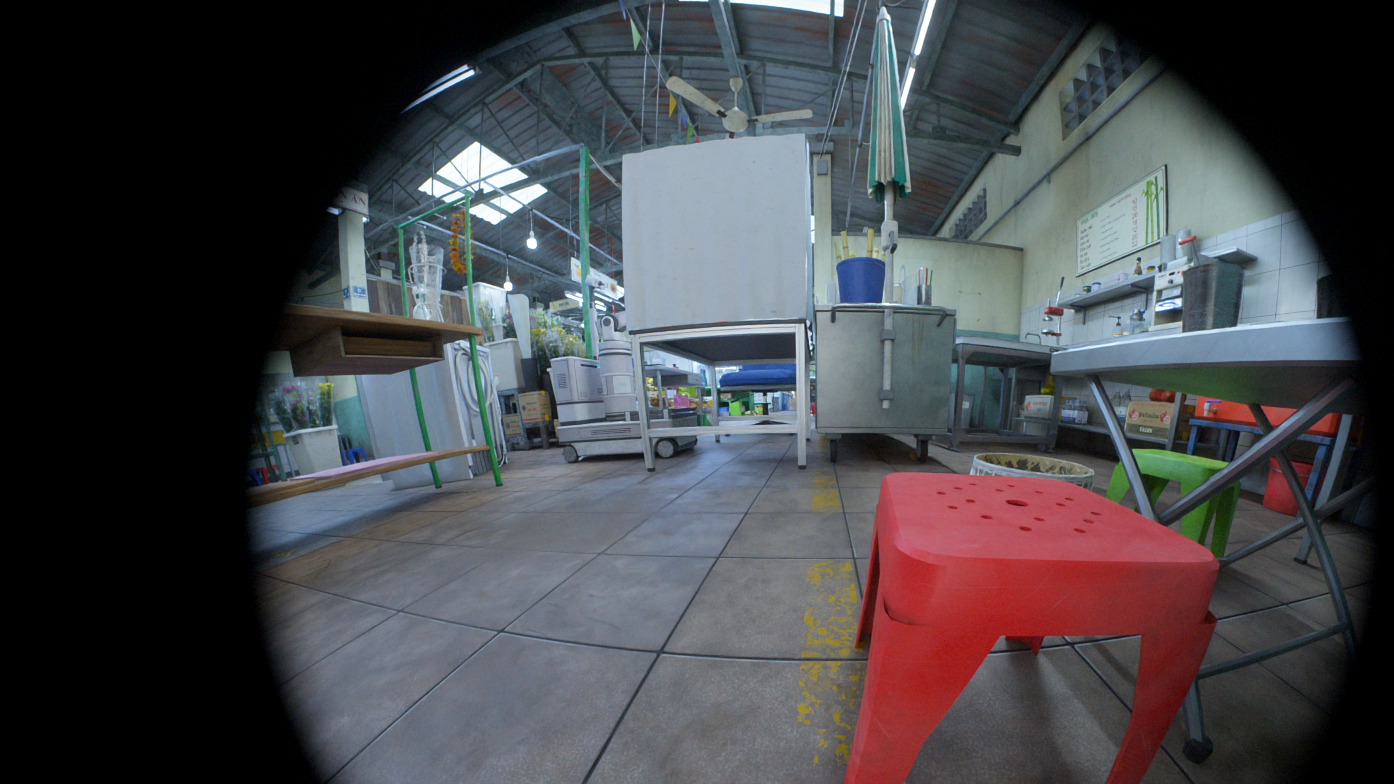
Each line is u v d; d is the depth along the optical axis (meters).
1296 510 0.846
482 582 0.562
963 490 0.288
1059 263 2.683
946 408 1.589
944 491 0.285
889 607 0.190
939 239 3.244
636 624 0.479
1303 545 0.517
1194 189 1.232
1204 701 0.275
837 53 2.444
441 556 0.660
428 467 1.489
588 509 1.030
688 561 0.688
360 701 0.253
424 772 0.207
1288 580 0.469
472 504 1.108
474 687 0.321
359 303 2.146
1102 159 1.838
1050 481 0.325
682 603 0.539
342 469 0.806
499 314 2.950
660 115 3.724
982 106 2.699
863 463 1.763
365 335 0.803
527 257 6.509
